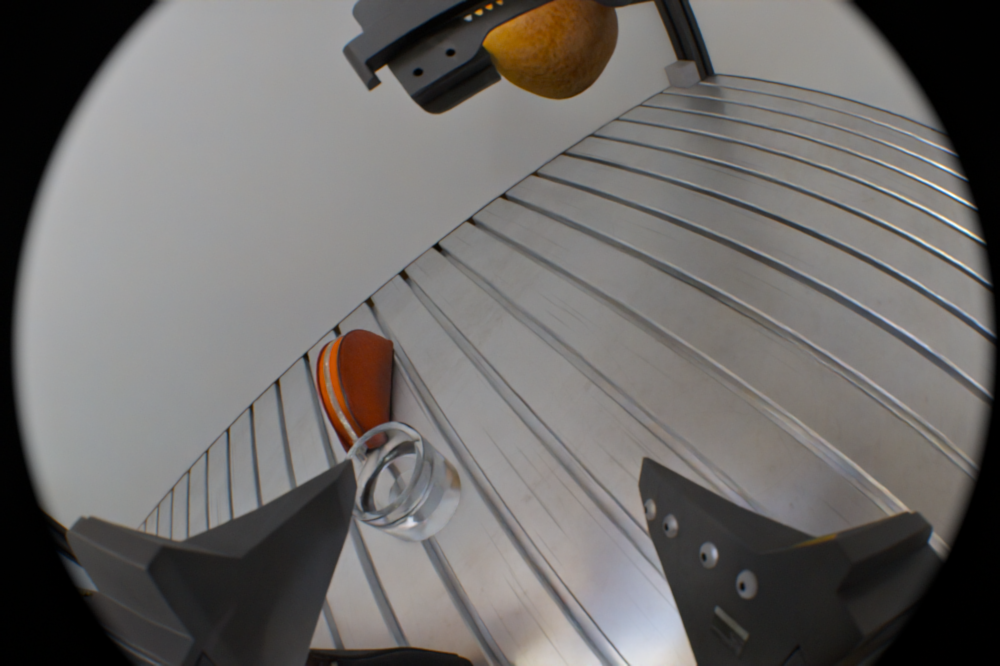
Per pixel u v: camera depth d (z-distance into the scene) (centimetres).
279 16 31.1
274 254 44.3
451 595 24.1
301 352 51.3
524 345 35.2
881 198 26.3
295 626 7.7
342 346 36.7
